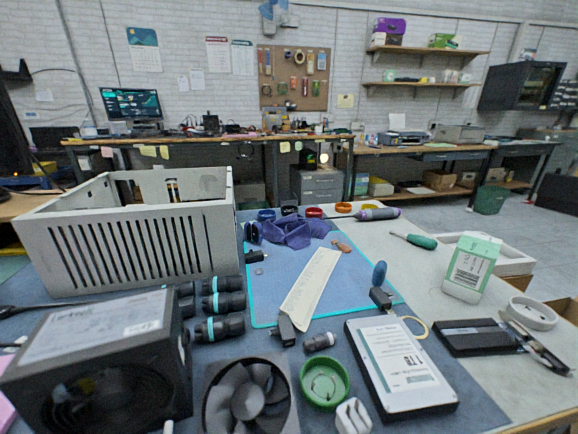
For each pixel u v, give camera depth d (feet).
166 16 7.117
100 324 0.875
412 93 9.621
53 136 6.850
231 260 1.848
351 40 8.401
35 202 2.198
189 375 1.070
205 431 0.989
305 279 1.847
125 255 1.653
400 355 1.203
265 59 8.026
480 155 9.058
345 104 9.228
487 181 11.046
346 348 1.331
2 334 1.411
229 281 1.680
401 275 1.920
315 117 9.201
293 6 7.664
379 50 8.345
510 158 11.815
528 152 9.697
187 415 1.022
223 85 8.135
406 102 9.718
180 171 2.649
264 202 8.544
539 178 10.408
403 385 1.073
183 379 0.954
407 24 8.571
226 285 1.668
